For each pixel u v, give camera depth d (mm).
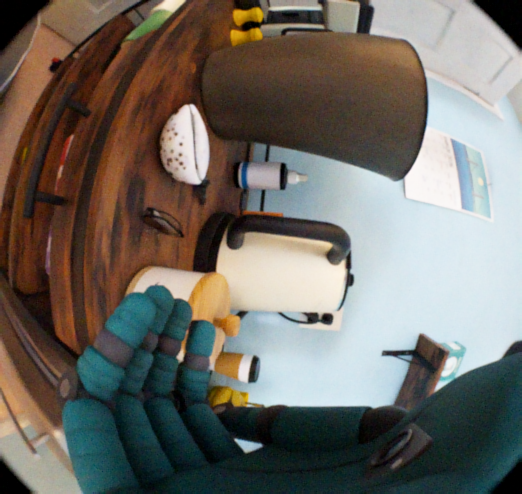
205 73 199
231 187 395
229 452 55
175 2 149
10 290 190
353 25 213
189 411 70
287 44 165
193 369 83
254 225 230
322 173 525
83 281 122
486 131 376
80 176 122
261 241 291
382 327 492
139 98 125
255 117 234
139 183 158
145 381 65
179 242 241
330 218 522
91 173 121
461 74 315
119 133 120
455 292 443
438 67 368
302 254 281
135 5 171
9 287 192
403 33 300
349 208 513
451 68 324
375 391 488
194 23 138
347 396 505
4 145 214
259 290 284
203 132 174
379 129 196
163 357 72
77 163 124
